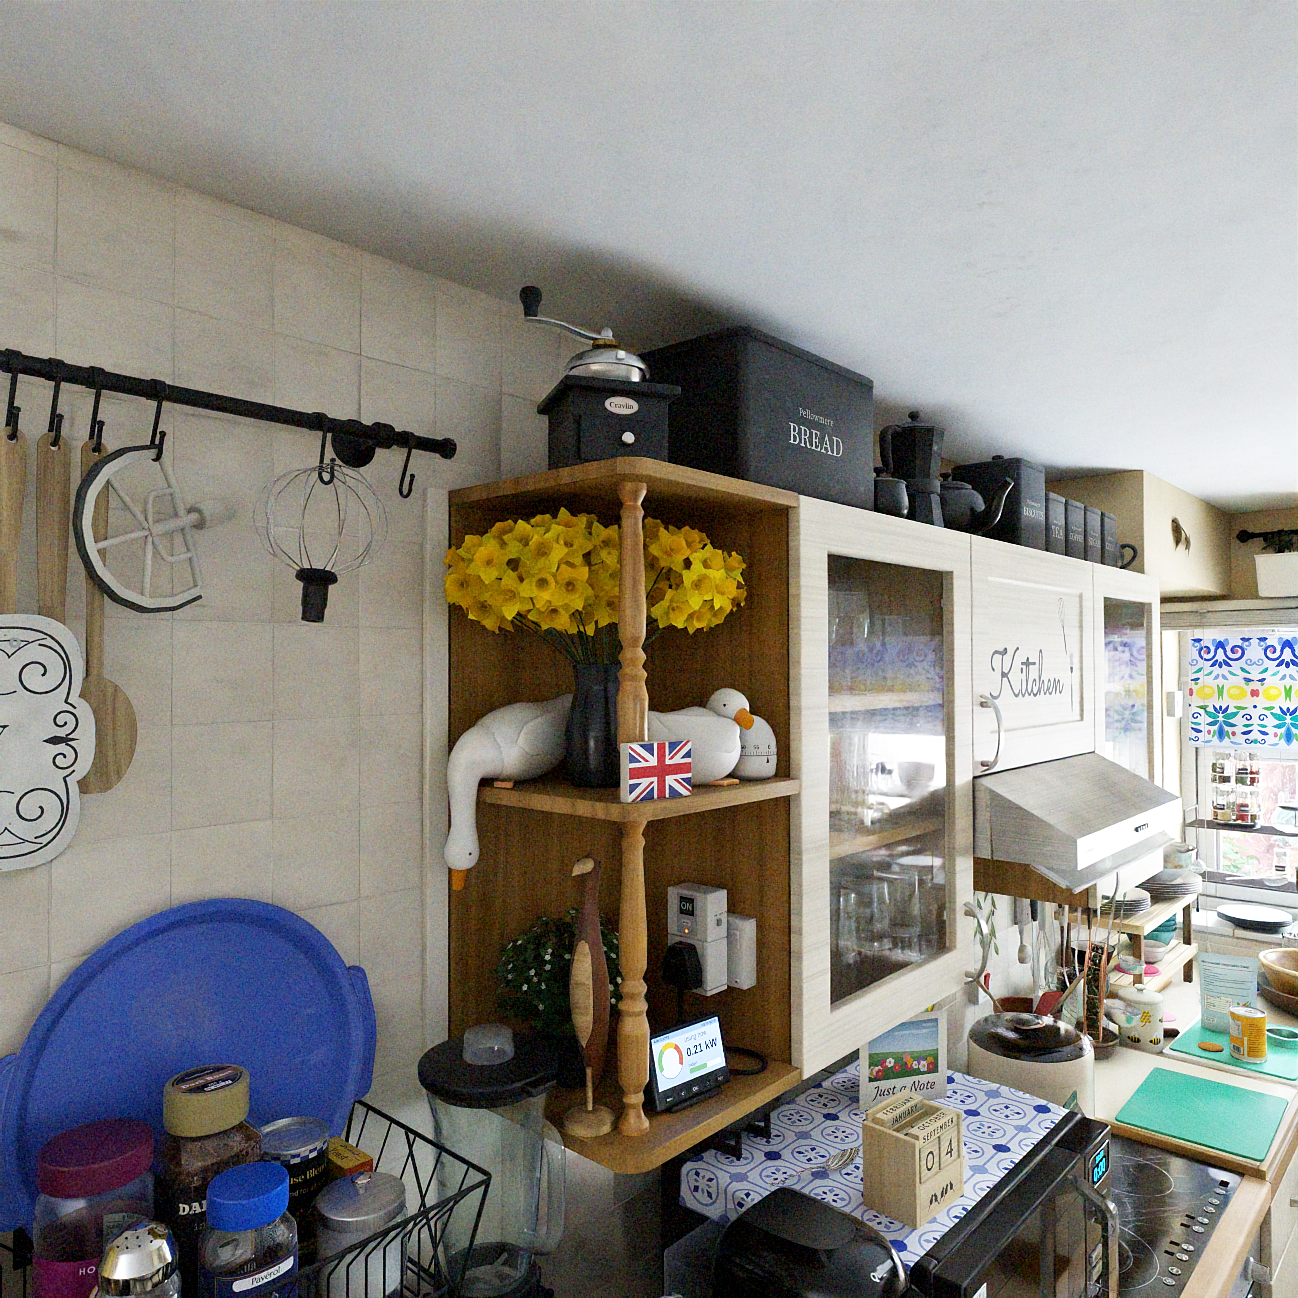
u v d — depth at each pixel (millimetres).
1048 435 2001
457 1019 1164
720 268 1150
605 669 1099
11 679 774
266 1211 770
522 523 1062
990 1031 1871
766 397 1234
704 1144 1339
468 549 1054
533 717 1140
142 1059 895
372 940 1091
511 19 705
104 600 889
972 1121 1410
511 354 1254
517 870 1236
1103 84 786
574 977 1018
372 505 1099
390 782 1111
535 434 1283
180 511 890
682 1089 1074
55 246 864
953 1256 1095
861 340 1408
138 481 913
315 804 1042
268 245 1011
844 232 1055
